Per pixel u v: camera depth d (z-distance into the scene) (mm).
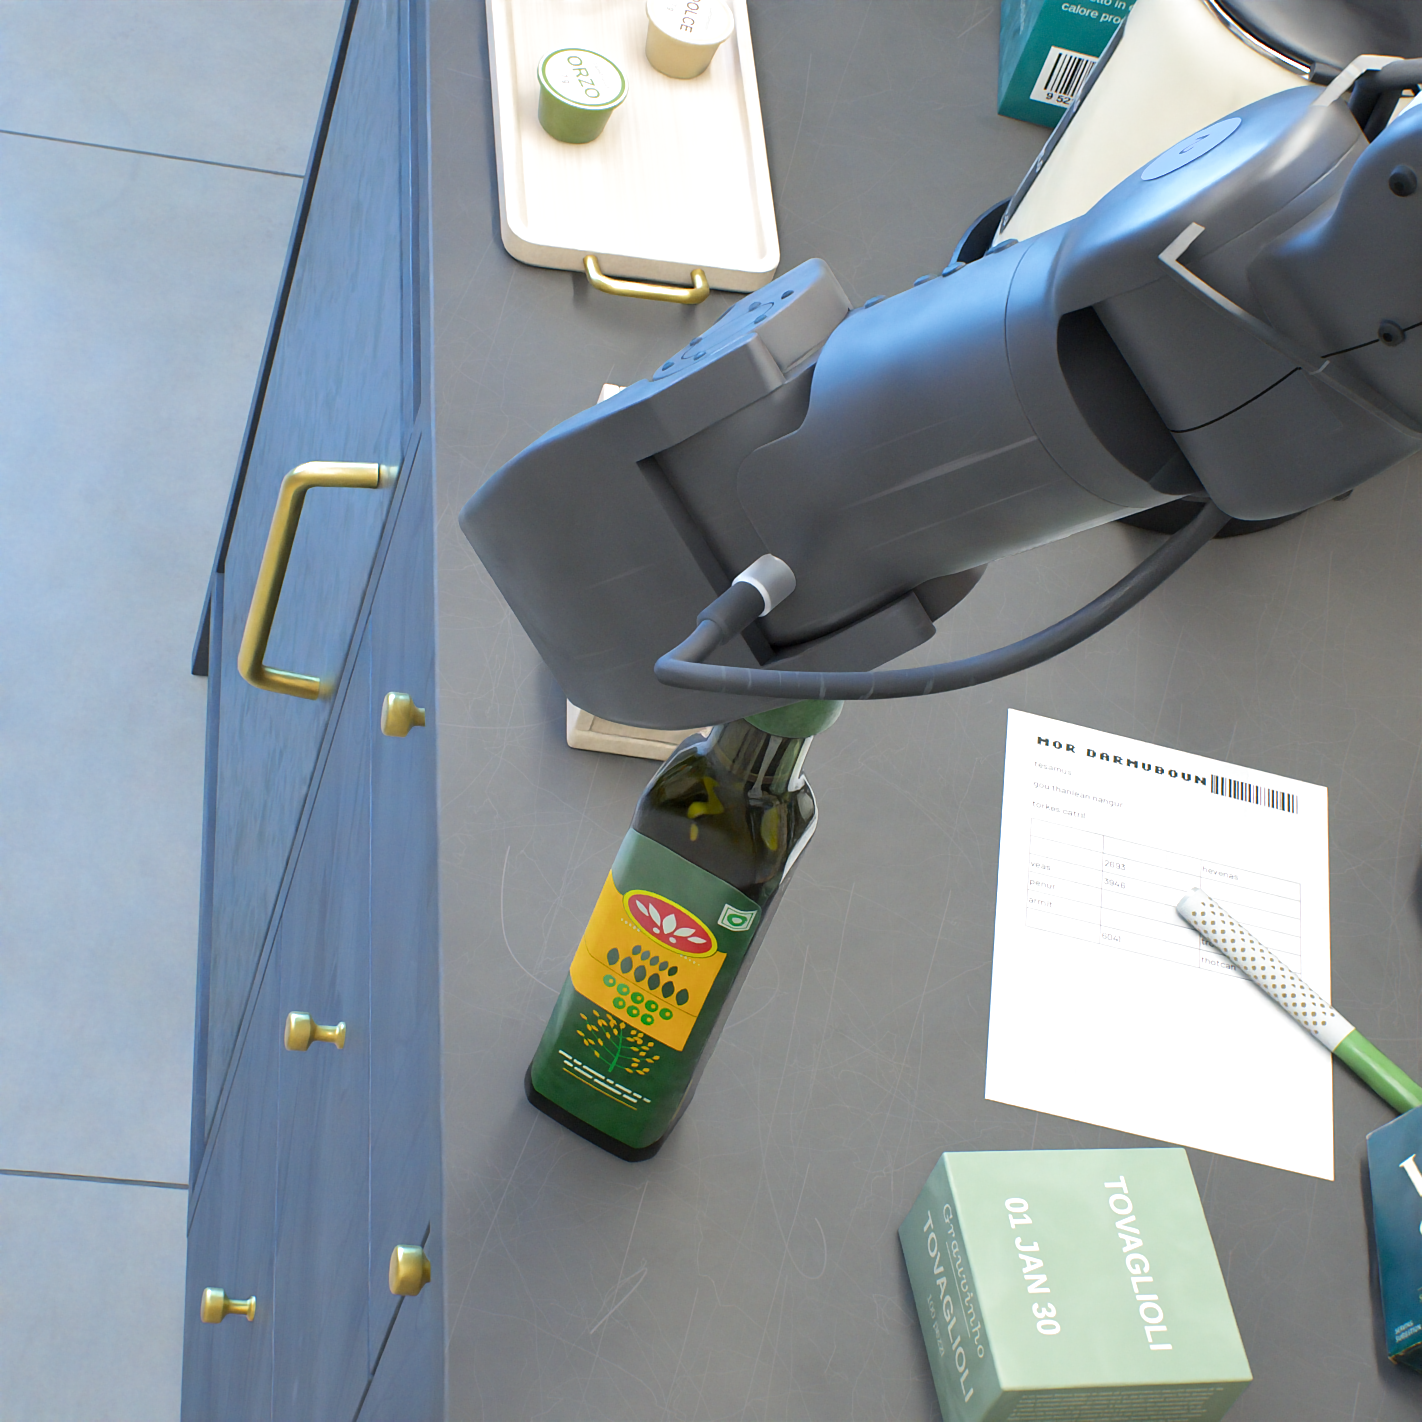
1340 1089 1279
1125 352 749
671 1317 1151
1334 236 693
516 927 1232
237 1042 1925
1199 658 1396
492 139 1479
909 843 1300
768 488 829
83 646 2415
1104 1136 1240
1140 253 725
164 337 2611
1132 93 1348
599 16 1536
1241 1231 1229
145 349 2599
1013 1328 1121
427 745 1290
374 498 1673
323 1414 1485
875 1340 1165
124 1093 2207
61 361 2571
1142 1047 1268
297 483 1666
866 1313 1171
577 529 871
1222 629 1409
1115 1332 1130
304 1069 1662
